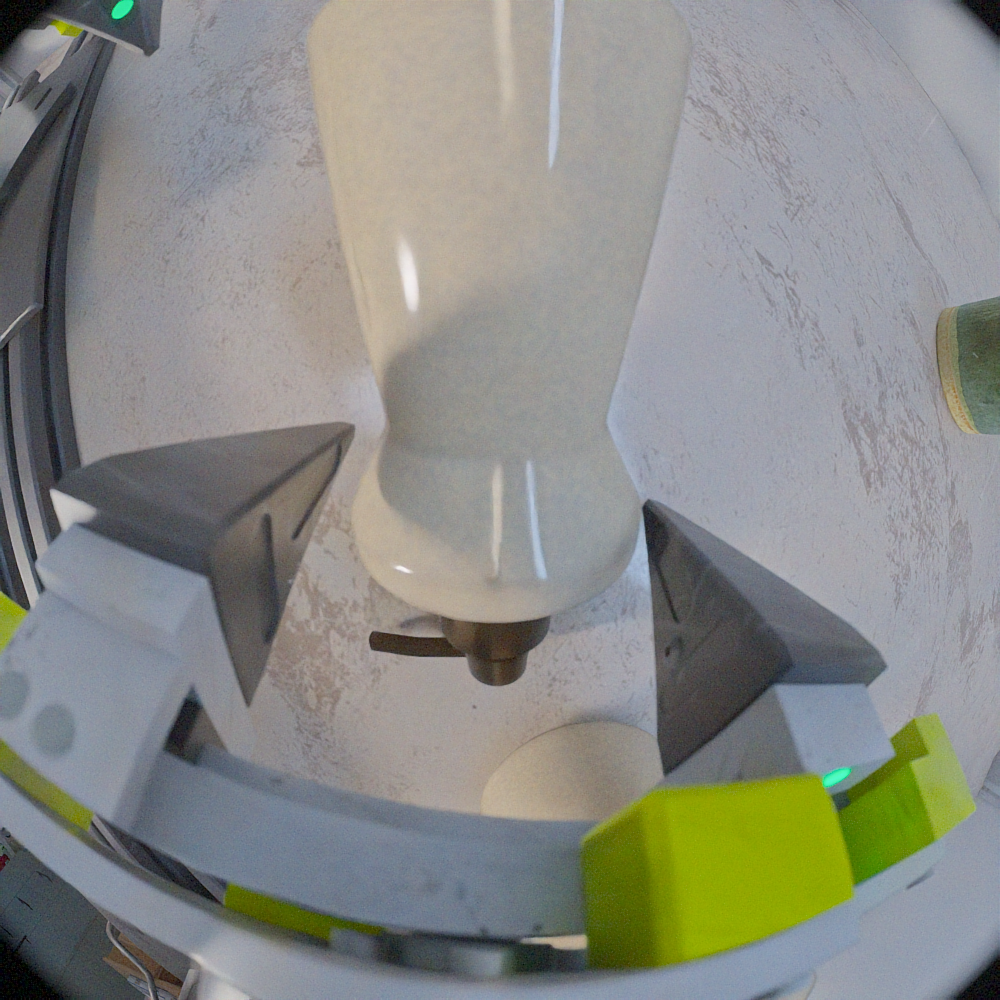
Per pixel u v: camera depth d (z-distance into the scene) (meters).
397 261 0.058
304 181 0.123
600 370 0.074
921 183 0.155
